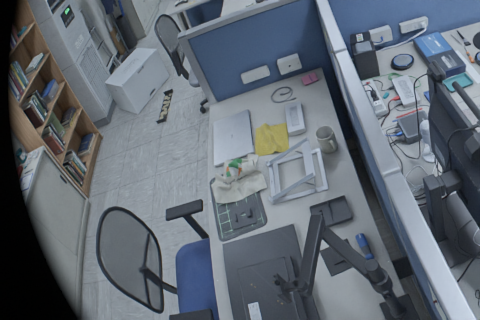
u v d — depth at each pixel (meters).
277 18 1.810
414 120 1.671
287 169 1.550
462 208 1.364
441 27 2.270
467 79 1.924
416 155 1.583
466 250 1.231
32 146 1.648
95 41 3.199
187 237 2.016
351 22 2.007
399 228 1.114
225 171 1.519
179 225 2.082
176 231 2.042
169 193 2.285
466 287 1.136
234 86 1.914
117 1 3.713
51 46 2.140
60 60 2.265
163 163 2.508
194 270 1.413
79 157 2.401
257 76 1.909
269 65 1.941
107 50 3.431
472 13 2.300
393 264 1.267
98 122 2.815
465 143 1.007
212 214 1.363
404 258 1.268
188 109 2.997
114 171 2.418
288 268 1.143
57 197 1.670
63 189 1.787
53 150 1.926
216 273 1.155
